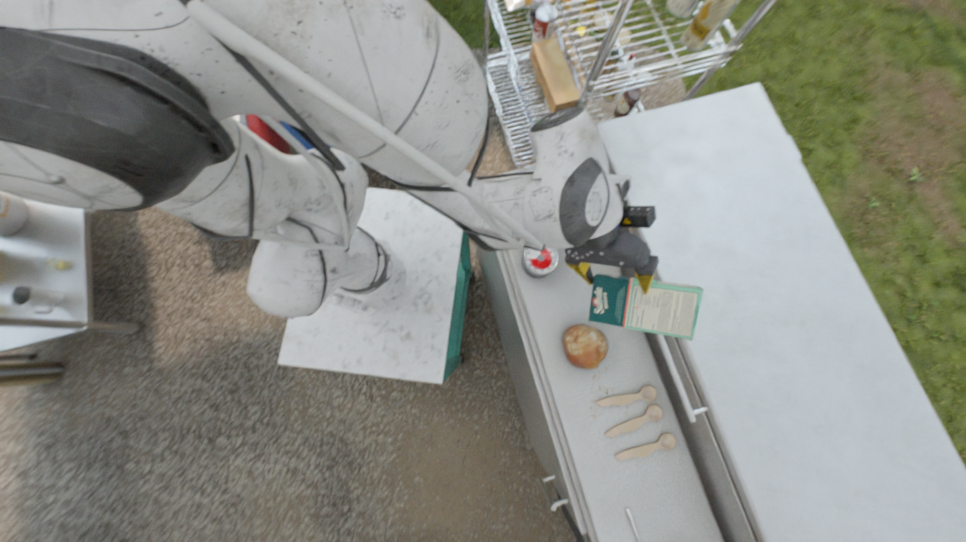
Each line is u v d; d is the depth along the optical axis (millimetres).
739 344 678
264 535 1491
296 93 176
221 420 1593
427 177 255
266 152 348
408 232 852
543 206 385
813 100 1972
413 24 184
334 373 1639
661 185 753
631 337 796
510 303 886
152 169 168
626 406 763
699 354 674
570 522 1163
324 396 1616
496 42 2058
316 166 376
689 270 711
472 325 1688
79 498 1522
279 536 1490
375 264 638
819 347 677
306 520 1503
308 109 185
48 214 1541
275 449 1566
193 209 307
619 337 796
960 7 2115
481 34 2071
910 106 1964
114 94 145
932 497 620
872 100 1972
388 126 201
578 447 745
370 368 781
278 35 154
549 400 784
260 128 1412
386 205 868
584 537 991
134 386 1625
